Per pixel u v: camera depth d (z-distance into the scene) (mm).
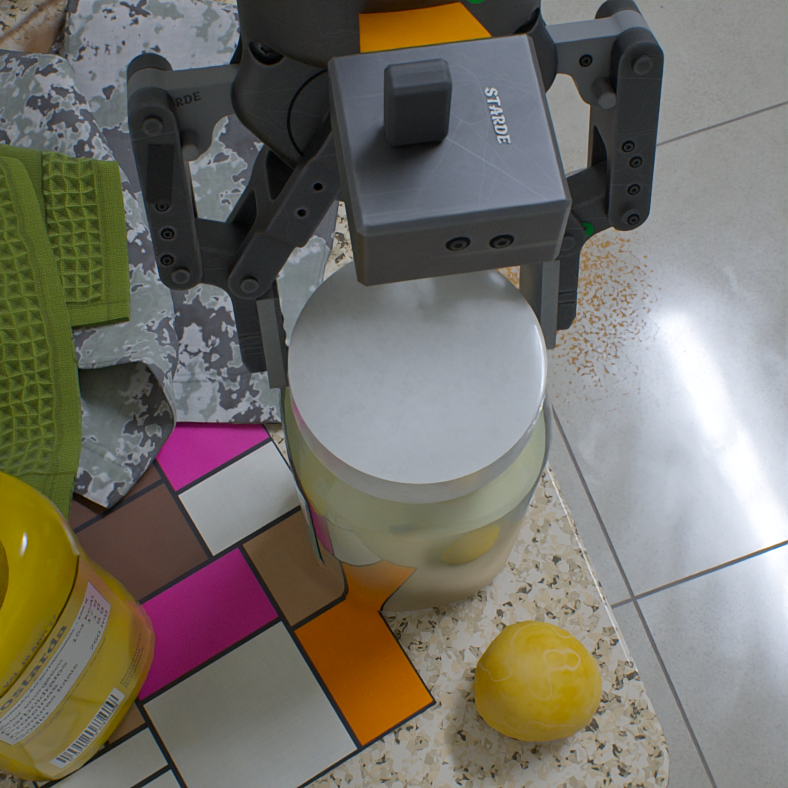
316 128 342
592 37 344
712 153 1456
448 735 492
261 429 535
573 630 506
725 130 1466
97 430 532
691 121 1471
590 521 1309
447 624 507
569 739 491
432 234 258
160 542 519
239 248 369
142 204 571
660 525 1306
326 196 350
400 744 492
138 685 485
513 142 261
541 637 471
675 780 1220
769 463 1328
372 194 256
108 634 429
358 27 297
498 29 308
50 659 386
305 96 335
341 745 490
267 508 523
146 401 534
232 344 543
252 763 488
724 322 1383
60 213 551
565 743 491
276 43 311
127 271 546
